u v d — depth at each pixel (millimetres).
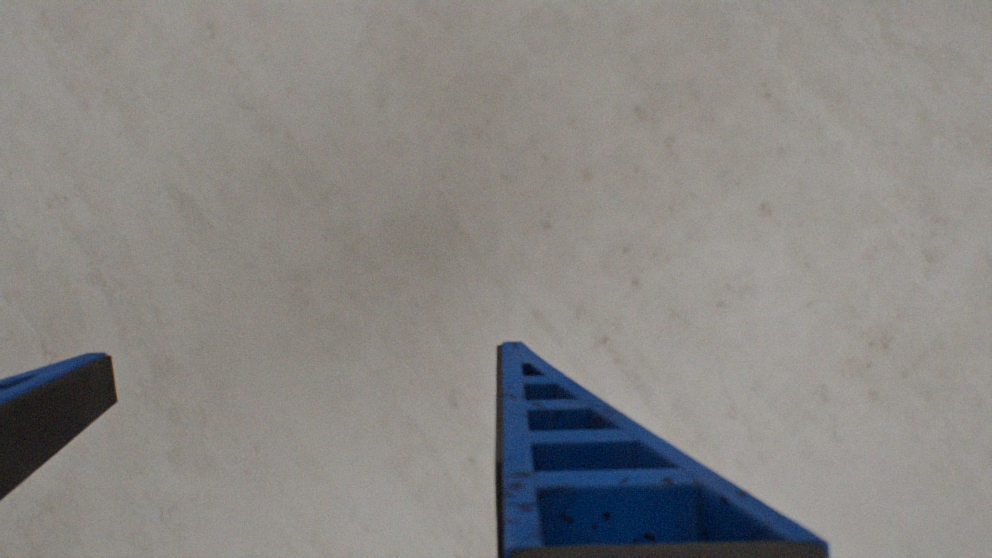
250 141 332
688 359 300
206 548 325
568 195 310
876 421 288
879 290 291
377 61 325
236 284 329
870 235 292
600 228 307
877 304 290
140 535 329
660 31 308
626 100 309
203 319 331
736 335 297
